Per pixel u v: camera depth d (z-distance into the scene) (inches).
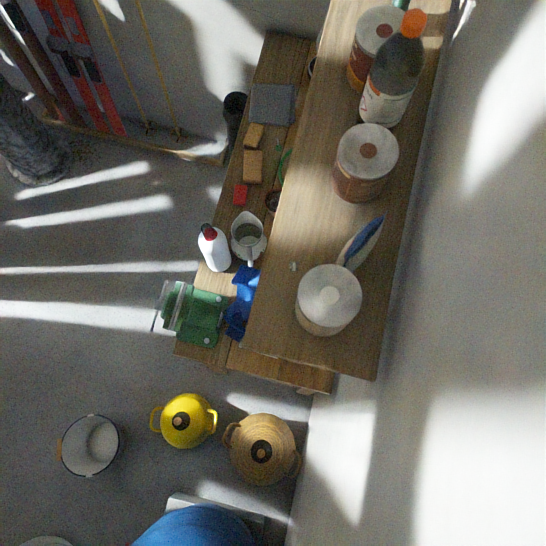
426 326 26.23
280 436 78.00
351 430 42.04
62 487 86.72
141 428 89.15
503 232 19.05
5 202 100.88
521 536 13.43
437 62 39.46
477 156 24.87
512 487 14.31
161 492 86.38
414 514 21.88
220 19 72.77
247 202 64.48
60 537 80.74
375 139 32.86
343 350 33.35
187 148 104.46
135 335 93.65
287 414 89.75
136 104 100.10
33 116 91.51
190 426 79.66
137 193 101.60
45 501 86.18
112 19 78.99
